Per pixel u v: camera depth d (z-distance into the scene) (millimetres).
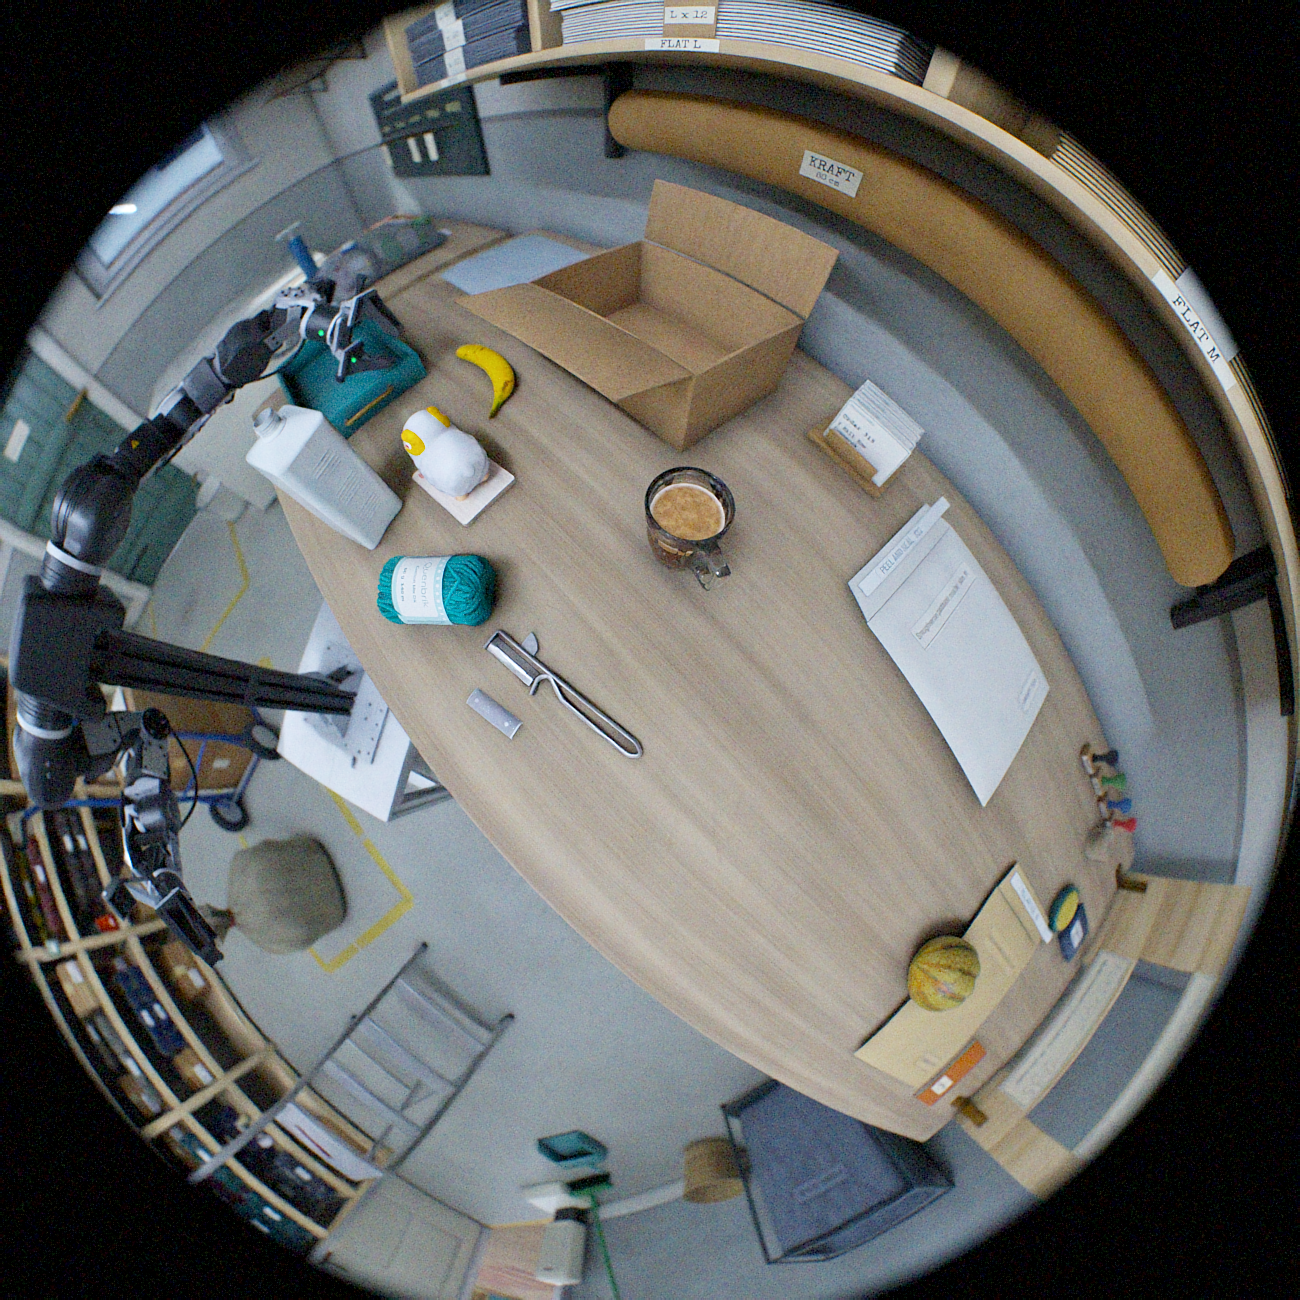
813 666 392
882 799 366
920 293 272
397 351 460
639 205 414
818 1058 304
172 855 245
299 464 255
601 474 430
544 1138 914
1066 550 330
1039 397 241
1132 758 320
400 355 466
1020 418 285
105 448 599
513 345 476
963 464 411
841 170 136
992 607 385
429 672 389
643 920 346
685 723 382
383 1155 726
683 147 195
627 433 441
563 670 390
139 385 592
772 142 143
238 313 659
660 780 372
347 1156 280
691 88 149
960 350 292
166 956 723
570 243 547
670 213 315
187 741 840
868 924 340
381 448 443
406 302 517
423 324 497
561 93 202
